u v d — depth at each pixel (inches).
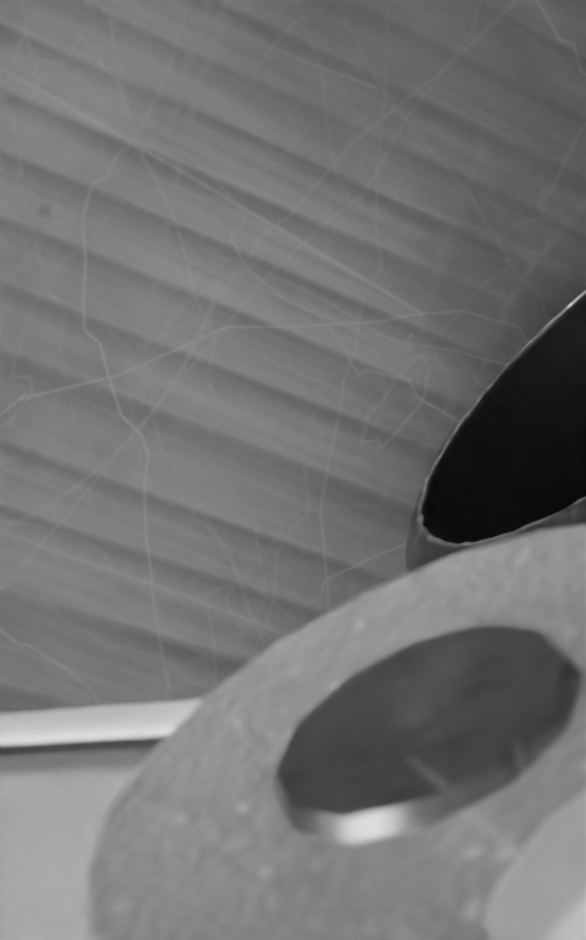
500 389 9.34
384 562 9.60
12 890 2.04
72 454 8.99
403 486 9.54
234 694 2.09
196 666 9.42
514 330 9.53
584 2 9.24
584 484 9.47
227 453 9.22
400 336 9.35
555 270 9.52
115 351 8.94
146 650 9.32
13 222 8.65
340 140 9.03
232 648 9.46
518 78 9.23
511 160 9.31
